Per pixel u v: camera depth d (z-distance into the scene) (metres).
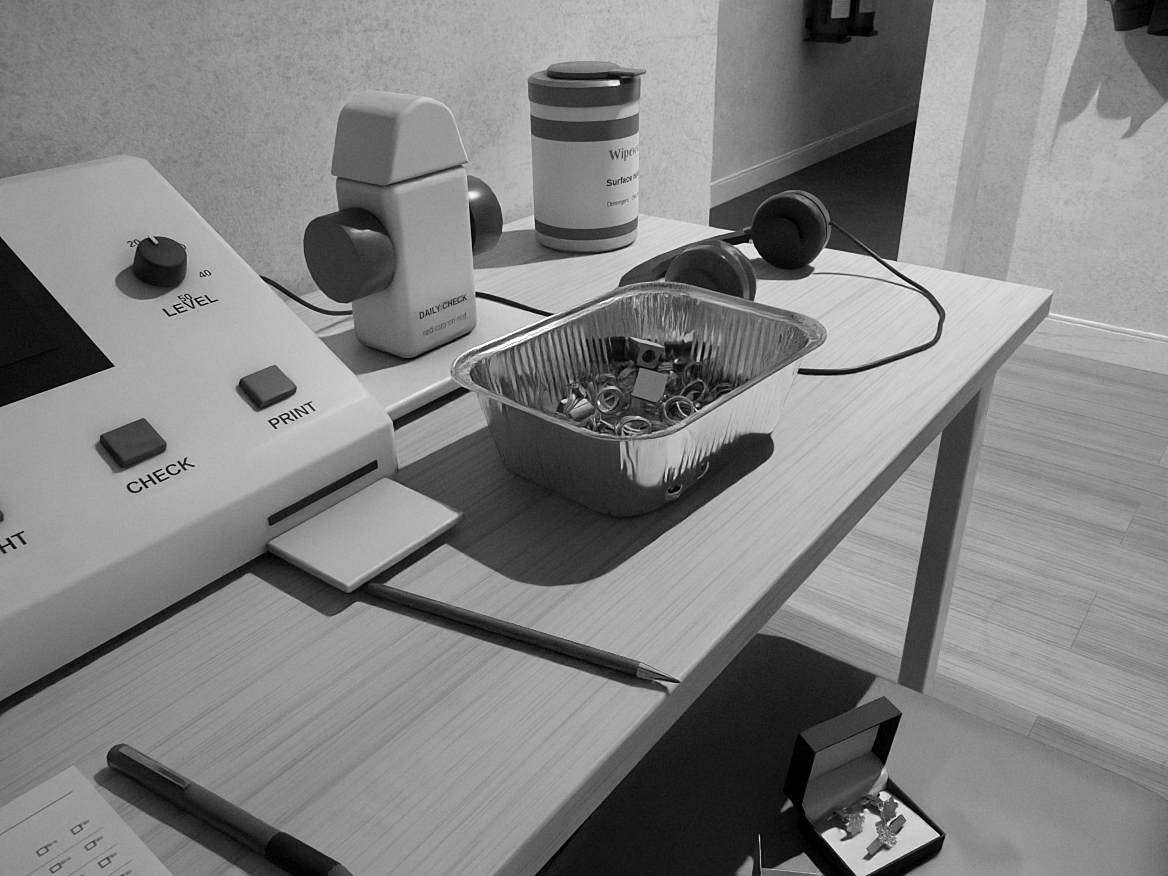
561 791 0.384
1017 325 0.804
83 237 0.558
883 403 0.680
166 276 0.550
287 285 0.895
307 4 0.831
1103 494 1.961
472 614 0.471
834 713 0.811
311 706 0.427
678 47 1.290
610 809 0.734
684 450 0.548
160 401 0.507
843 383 0.710
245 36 0.794
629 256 0.979
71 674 0.447
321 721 0.419
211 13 0.766
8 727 0.418
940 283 0.896
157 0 0.730
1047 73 2.368
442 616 0.476
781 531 0.542
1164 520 1.875
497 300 0.870
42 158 0.695
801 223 0.903
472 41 0.994
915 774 0.757
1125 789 0.751
